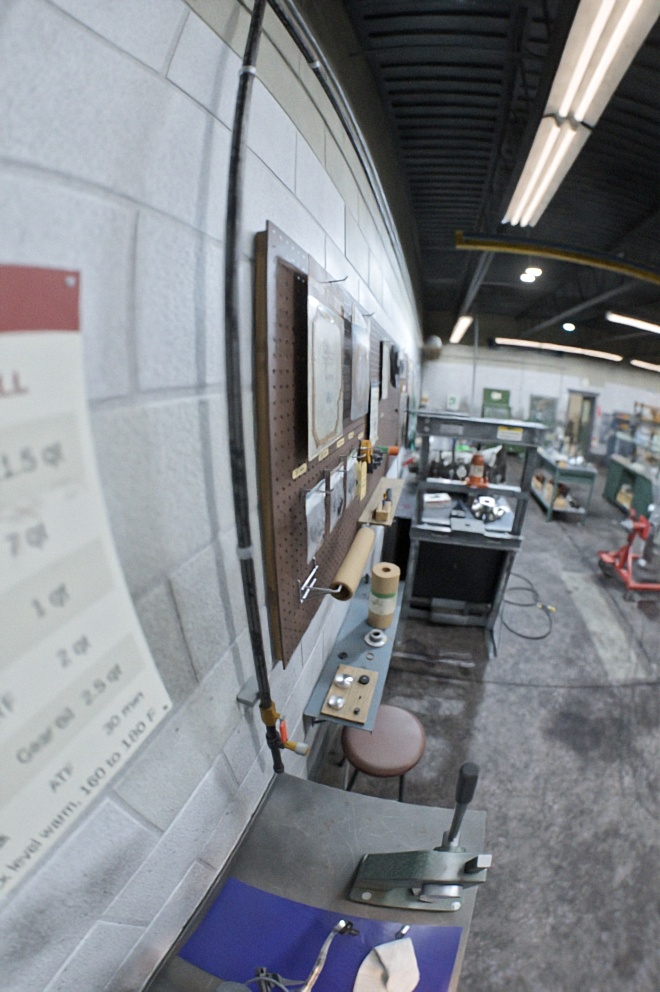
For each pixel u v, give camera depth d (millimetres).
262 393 509
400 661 2218
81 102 111
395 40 700
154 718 324
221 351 413
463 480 2913
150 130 196
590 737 1304
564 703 1621
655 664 1638
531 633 2339
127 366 277
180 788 362
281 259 464
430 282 5992
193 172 278
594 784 987
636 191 1357
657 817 552
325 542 883
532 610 2617
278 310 483
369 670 1133
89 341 227
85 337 223
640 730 1177
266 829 601
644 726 1188
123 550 294
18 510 184
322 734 1329
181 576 383
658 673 1543
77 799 189
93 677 246
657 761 893
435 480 2224
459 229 3402
